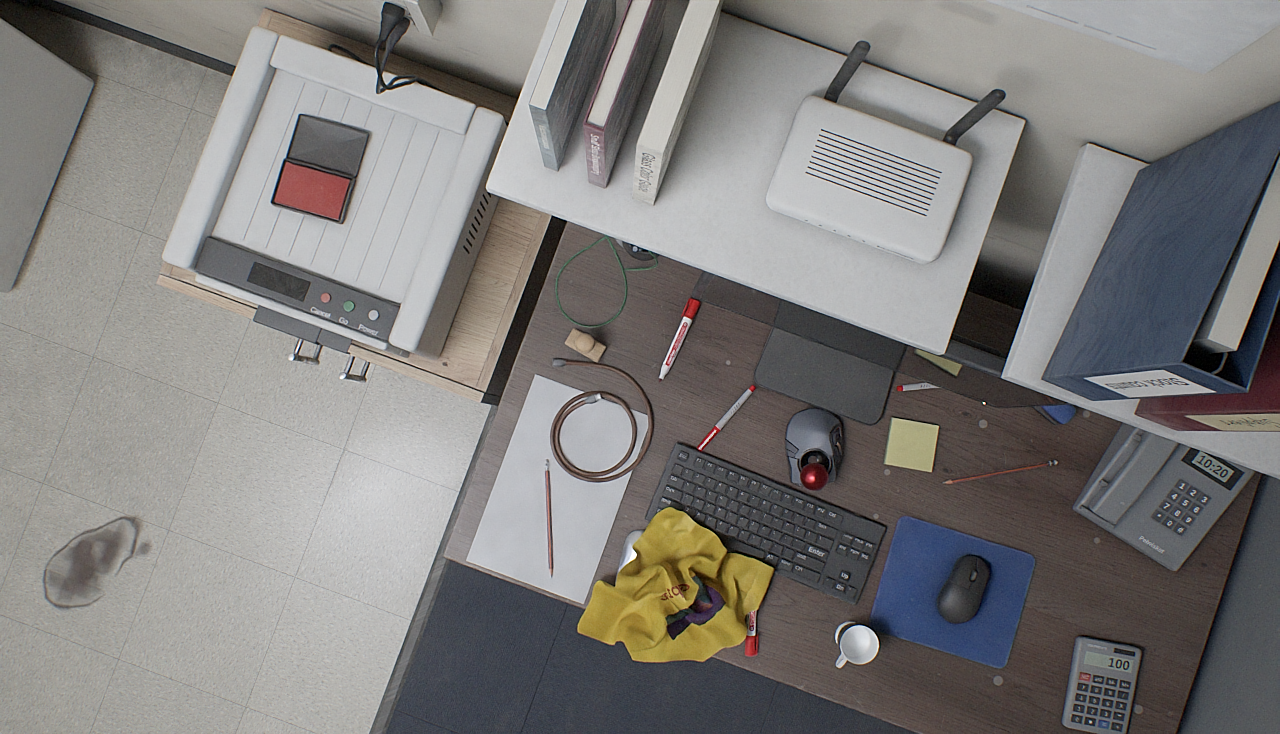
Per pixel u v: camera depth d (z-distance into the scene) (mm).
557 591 1831
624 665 2546
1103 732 1808
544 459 1844
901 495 1844
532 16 1482
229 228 1702
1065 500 1843
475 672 2545
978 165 1220
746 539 1821
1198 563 1837
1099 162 1220
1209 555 1838
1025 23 1019
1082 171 1220
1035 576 1836
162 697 2541
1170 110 1085
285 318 1694
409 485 2571
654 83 1226
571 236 1871
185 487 2571
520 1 1442
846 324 1464
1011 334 1860
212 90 2629
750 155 1221
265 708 2540
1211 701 1820
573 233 1871
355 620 2552
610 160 1149
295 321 1693
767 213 1217
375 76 1679
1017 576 1832
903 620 1827
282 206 1688
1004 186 1470
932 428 1841
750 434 1850
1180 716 1822
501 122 1680
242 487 2571
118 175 2616
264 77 1688
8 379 2587
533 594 2556
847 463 1847
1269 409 955
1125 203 1209
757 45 1228
